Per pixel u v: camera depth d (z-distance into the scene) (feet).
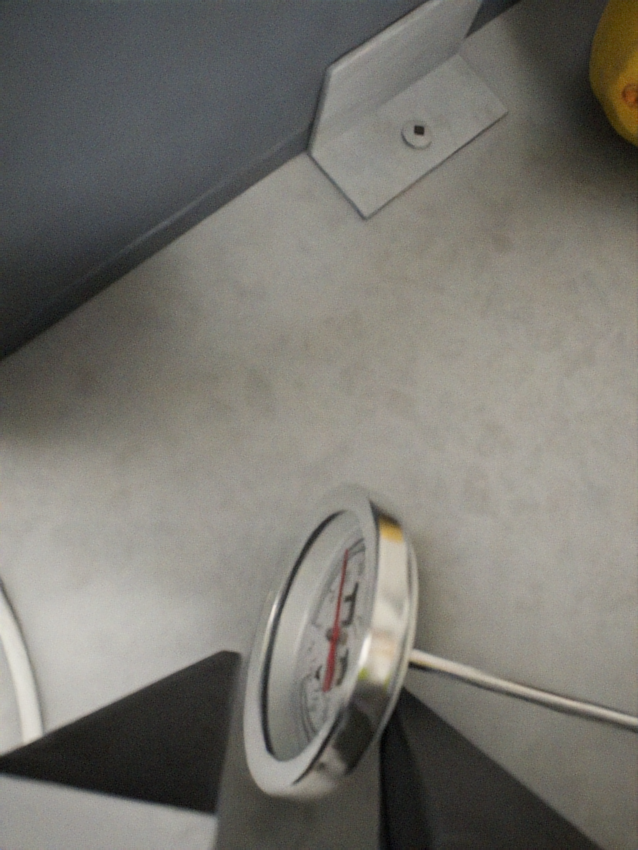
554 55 0.611
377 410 0.518
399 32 0.477
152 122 0.373
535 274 0.563
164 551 0.473
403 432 0.518
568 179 0.587
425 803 0.300
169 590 0.469
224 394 0.502
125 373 0.494
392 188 0.551
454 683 0.485
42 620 0.453
